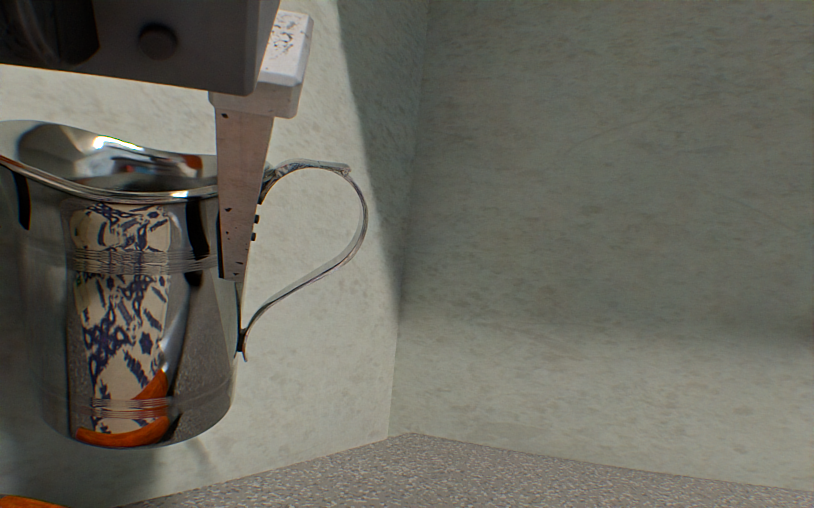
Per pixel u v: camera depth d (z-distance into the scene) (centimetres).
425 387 54.4
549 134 51.8
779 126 42.8
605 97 49.8
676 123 46.7
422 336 55.1
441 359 54.0
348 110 47.2
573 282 49.3
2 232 23.2
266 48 10.5
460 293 53.9
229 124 12.6
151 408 19.7
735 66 44.8
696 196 45.4
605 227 48.6
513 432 50.1
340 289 47.5
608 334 47.4
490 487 36.7
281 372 41.2
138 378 19.1
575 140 50.6
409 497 33.2
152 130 30.3
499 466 42.6
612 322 47.4
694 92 46.3
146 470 30.7
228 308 21.2
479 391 51.9
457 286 54.1
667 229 46.2
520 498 34.6
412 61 56.6
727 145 44.6
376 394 53.4
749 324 42.4
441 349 54.1
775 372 41.1
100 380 18.7
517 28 54.4
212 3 8.2
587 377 47.8
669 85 47.3
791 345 40.8
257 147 13.2
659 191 46.8
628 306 47.0
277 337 40.7
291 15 12.2
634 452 45.2
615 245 48.0
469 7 57.0
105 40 8.6
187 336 19.7
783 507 33.8
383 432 54.8
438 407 53.5
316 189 44.0
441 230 55.5
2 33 6.4
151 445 20.2
